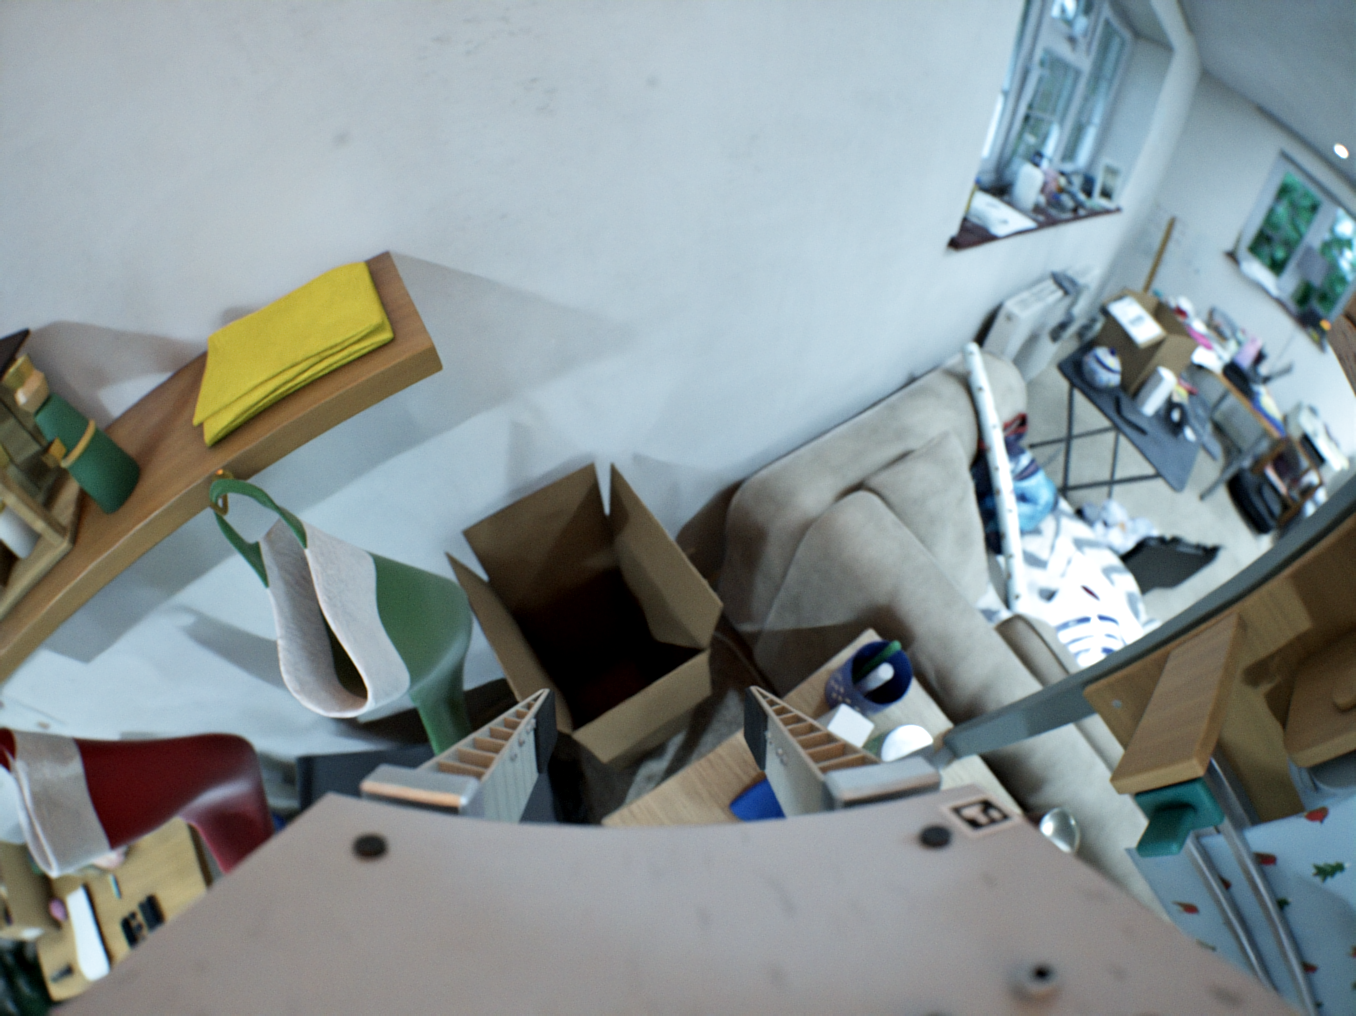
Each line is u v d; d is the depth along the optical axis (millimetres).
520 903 56
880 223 698
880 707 509
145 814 263
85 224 147
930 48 444
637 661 1375
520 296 469
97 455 176
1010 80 823
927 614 628
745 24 340
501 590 768
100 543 186
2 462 140
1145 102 988
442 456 558
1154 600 1426
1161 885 166
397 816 75
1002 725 446
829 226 643
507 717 149
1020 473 1042
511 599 805
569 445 684
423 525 617
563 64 305
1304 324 1214
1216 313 1706
